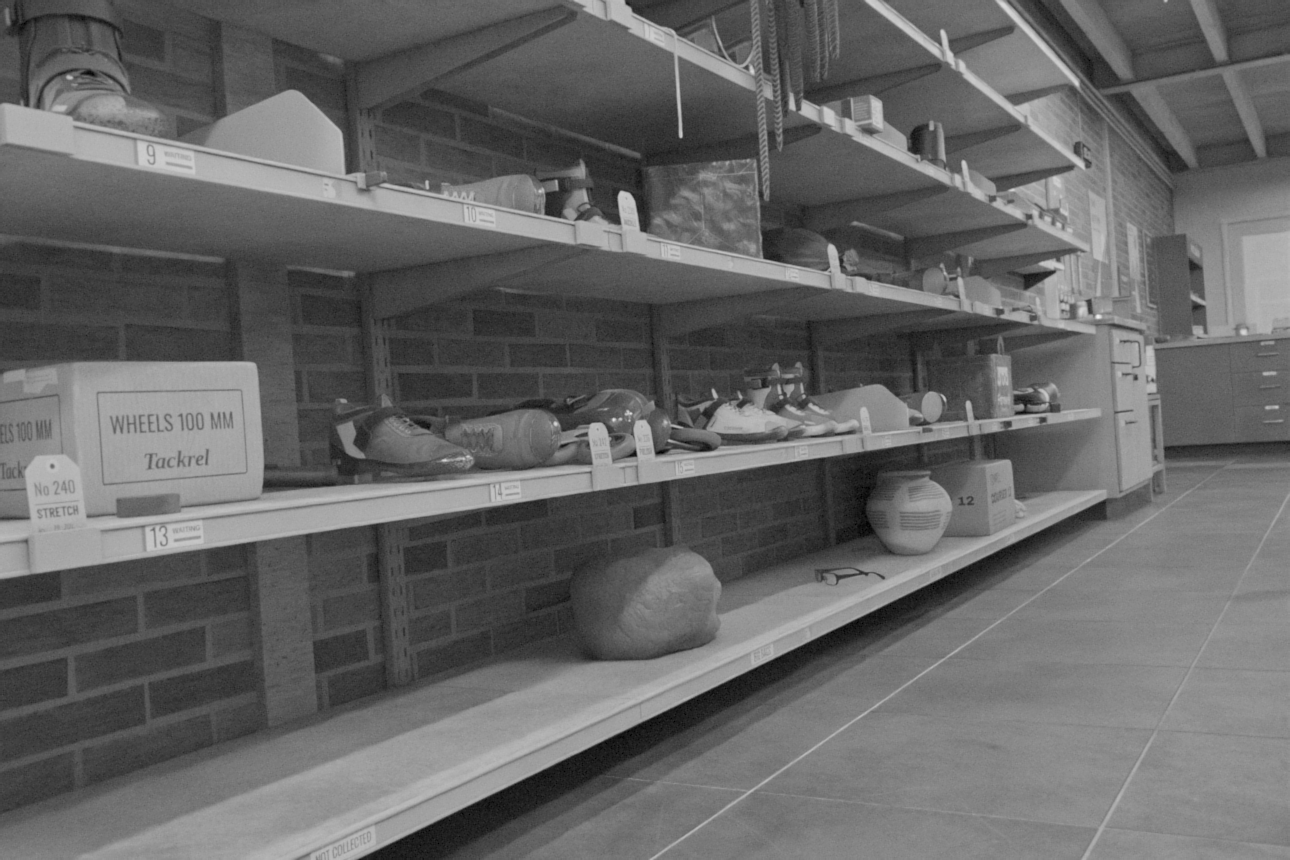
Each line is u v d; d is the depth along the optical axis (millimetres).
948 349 5103
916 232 4514
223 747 1723
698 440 2228
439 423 1849
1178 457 10060
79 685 1594
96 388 1250
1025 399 4656
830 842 1574
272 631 1848
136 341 1697
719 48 2541
